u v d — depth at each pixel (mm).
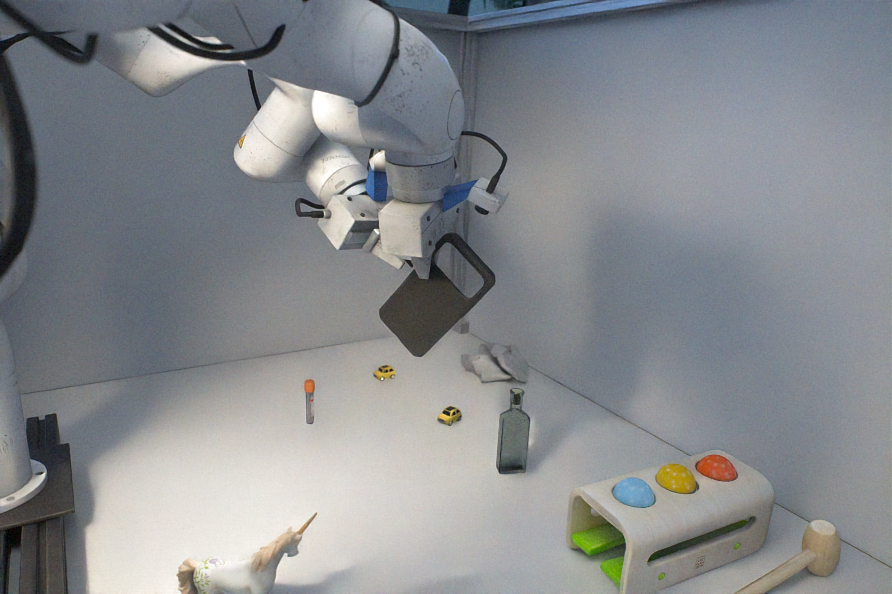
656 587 732
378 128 563
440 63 520
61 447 896
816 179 823
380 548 789
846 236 799
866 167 771
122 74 711
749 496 779
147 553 762
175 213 1208
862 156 774
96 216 1140
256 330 1352
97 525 808
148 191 1174
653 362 1088
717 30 919
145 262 1202
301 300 1388
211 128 1202
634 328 1116
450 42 1414
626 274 1119
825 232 821
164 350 1263
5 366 743
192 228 1231
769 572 743
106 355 1209
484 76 1412
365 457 994
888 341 771
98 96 1094
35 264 1110
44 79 1049
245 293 1319
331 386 1241
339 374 1299
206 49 392
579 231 1208
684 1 948
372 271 1461
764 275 899
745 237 917
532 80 1276
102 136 1113
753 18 872
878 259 771
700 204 975
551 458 1015
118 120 1119
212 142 1209
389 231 677
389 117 552
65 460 864
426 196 682
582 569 768
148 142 1153
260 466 956
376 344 1474
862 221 782
